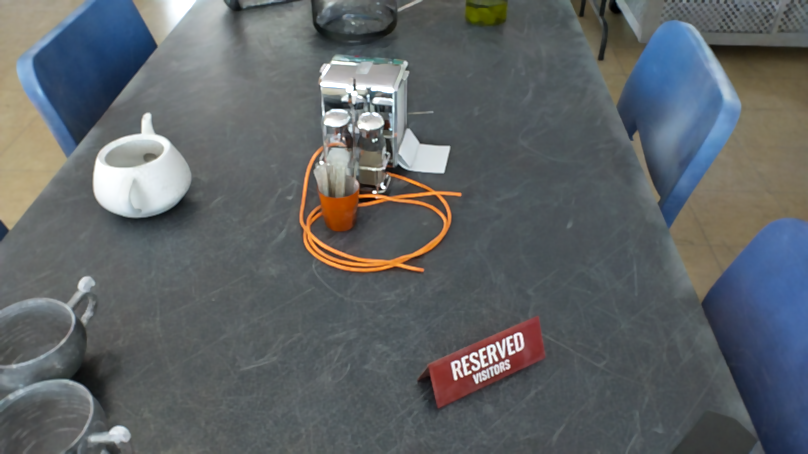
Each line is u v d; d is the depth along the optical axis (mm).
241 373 740
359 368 747
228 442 672
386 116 1001
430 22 1547
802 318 797
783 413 790
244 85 1289
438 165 1071
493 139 1138
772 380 823
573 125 1178
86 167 1060
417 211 977
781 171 2433
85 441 597
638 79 1427
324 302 828
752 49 3285
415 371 745
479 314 814
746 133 2645
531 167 1071
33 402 649
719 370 749
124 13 1480
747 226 2176
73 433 662
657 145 1316
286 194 1007
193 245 912
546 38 1480
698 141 1099
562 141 1135
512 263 889
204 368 745
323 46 1436
